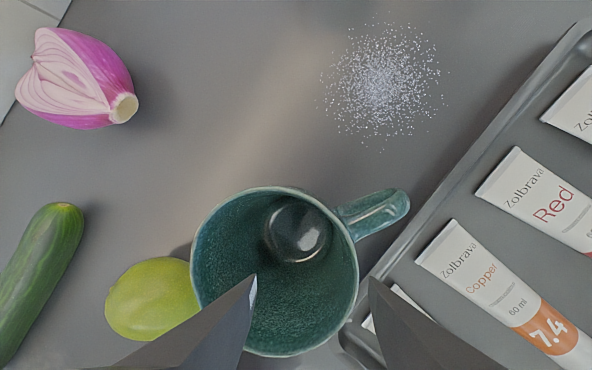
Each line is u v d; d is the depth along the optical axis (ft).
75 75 0.617
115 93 0.614
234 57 0.722
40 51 0.636
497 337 0.662
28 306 0.753
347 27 0.680
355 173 0.698
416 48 0.661
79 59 0.579
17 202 0.837
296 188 0.460
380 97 0.679
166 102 0.755
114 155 0.786
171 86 0.751
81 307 0.829
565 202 0.582
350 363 0.654
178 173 0.763
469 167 0.593
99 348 0.828
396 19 0.663
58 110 0.599
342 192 0.705
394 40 0.667
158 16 0.744
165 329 0.597
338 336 0.660
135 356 0.215
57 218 0.706
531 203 0.600
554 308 0.642
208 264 0.476
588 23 0.551
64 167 0.809
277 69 0.709
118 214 0.795
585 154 0.616
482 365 0.207
